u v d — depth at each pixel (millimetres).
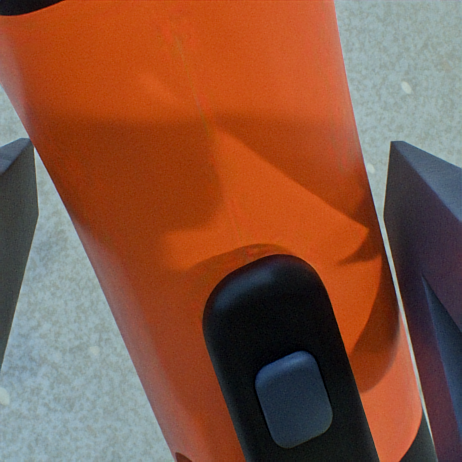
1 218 131
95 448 216
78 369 218
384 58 233
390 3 235
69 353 218
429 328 129
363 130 231
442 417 125
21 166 138
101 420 217
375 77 233
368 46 233
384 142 231
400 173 139
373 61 233
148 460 217
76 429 216
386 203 146
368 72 233
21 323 218
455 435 121
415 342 135
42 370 217
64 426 216
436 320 127
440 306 128
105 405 217
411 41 235
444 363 124
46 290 219
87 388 217
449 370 123
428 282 128
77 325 219
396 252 142
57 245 220
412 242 134
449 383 122
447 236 120
